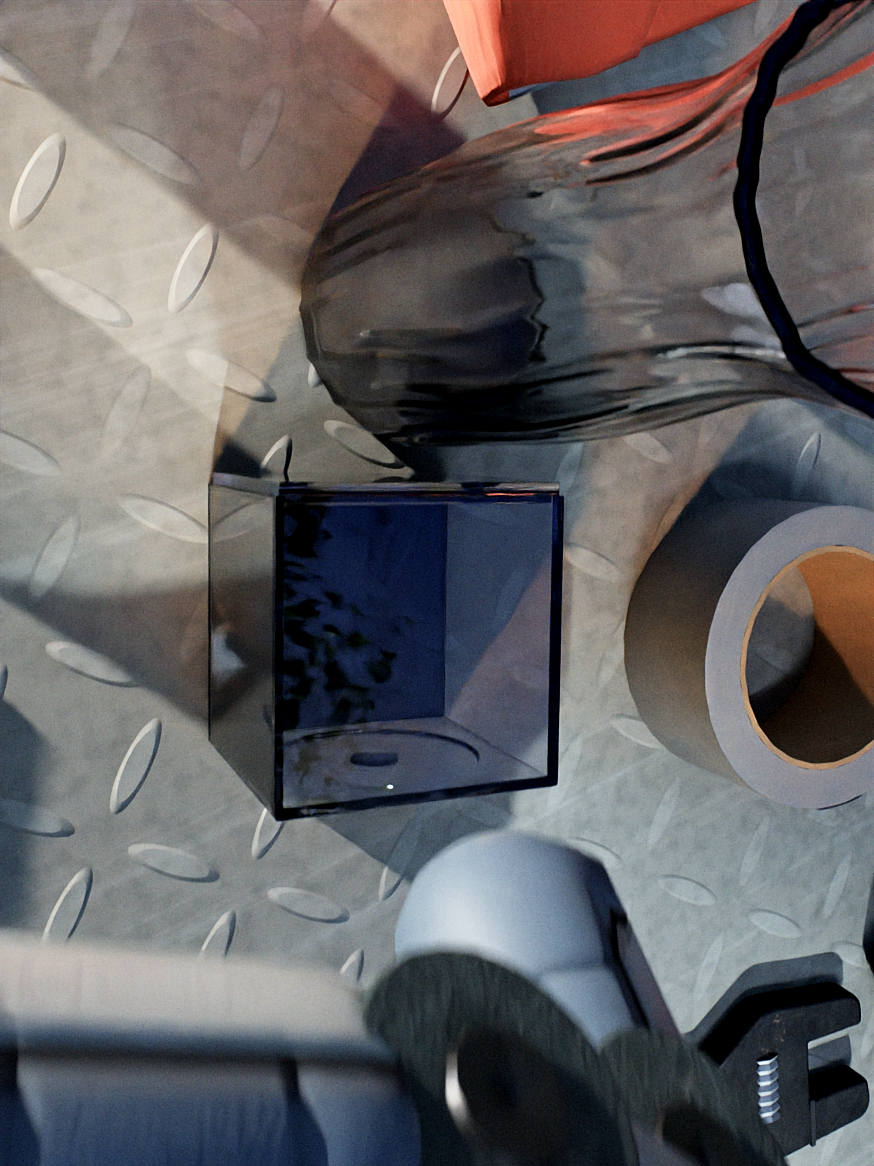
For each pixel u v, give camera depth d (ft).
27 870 1.052
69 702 1.056
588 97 1.237
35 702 1.044
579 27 1.137
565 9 1.112
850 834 1.475
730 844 1.394
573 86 1.228
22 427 1.022
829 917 1.470
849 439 1.426
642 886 1.344
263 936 1.152
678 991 1.377
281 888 1.156
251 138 1.089
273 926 1.156
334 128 1.122
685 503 1.329
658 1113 0.202
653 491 1.309
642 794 1.334
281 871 1.155
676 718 1.242
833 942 1.476
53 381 1.030
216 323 1.087
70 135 1.022
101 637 1.064
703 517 1.306
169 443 1.077
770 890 1.426
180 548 1.089
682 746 1.275
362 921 1.196
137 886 1.095
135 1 1.037
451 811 1.231
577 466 1.265
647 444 1.301
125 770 1.082
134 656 1.078
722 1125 0.208
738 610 1.177
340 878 1.182
